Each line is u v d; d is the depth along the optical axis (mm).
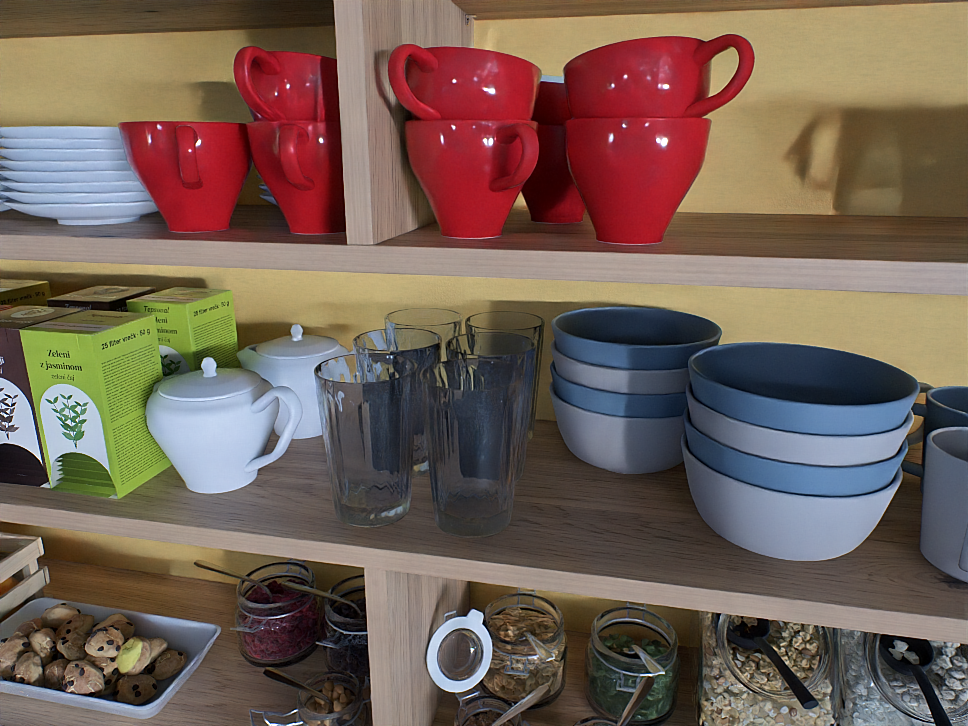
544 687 638
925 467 499
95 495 593
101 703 684
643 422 581
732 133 651
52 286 860
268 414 600
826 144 637
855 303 671
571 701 734
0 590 818
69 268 847
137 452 615
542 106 527
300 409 573
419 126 444
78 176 523
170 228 514
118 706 679
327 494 604
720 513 495
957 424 550
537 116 533
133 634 806
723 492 484
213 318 709
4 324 586
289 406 565
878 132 626
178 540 560
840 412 431
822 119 632
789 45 621
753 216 635
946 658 661
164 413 566
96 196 530
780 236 488
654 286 706
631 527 552
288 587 753
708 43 392
